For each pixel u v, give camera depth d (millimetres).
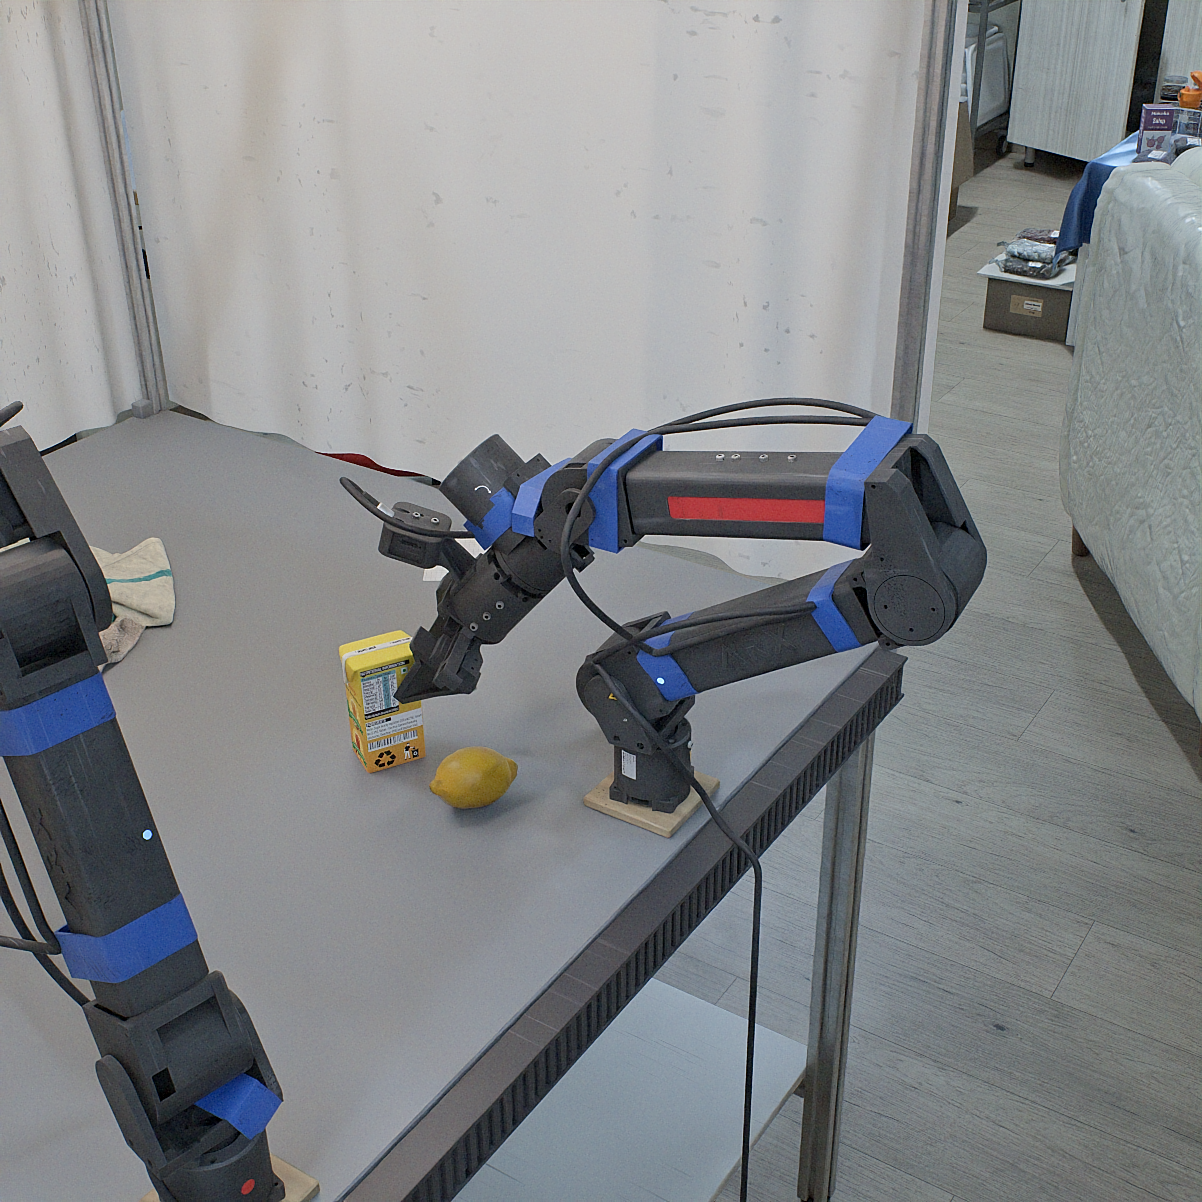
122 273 1909
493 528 1198
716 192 1465
